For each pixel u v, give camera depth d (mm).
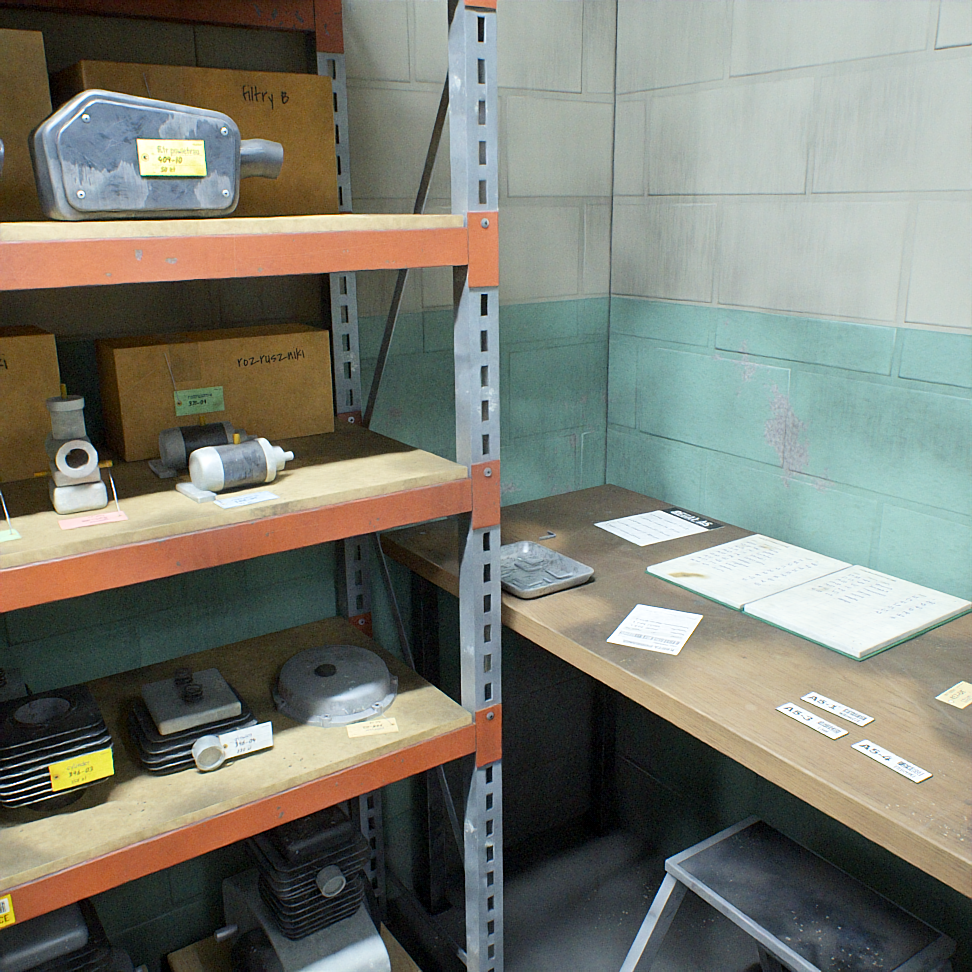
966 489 1513
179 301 1600
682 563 1692
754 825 1676
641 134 1957
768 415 1811
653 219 1970
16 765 1208
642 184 1979
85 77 1251
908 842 995
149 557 1156
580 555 1769
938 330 1507
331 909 1597
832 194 1620
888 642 1388
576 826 2421
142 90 1294
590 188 2021
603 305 2115
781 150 1686
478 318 1343
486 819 1580
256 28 1524
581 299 2078
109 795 1312
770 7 1655
